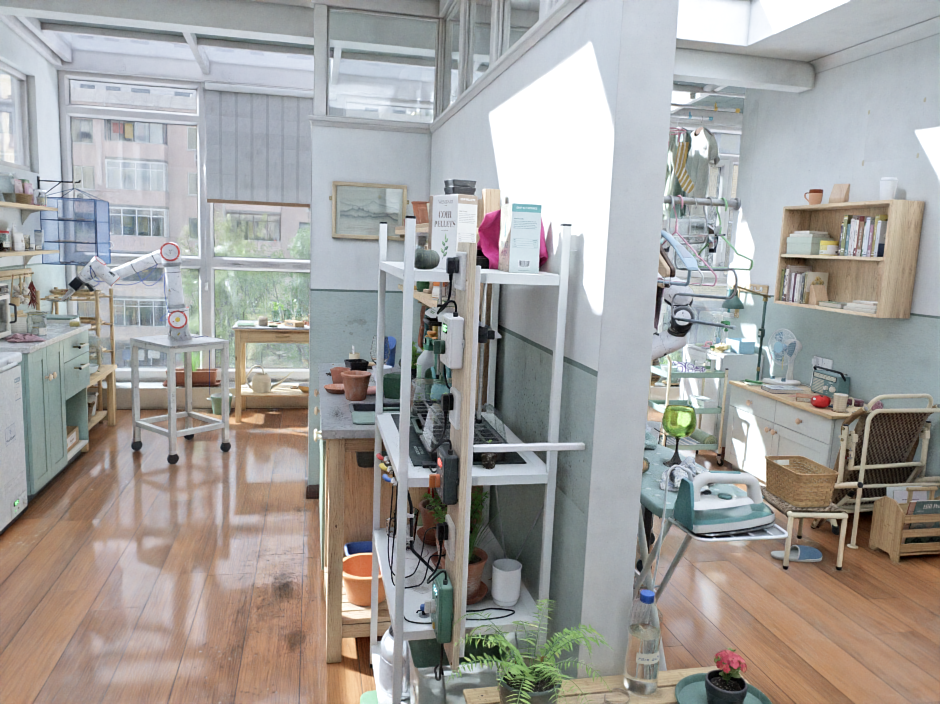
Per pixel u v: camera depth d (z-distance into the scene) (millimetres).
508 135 2416
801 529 3833
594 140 1678
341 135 3876
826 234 4616
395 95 6133
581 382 1744
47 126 5571
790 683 2534
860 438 3764
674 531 3872
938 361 3862
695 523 1801
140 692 2333
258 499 4083
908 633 2910
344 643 2666
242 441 5216
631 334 1638
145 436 5238
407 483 1761
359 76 6218
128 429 5403
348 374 2899
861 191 4415
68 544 3400
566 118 1865
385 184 3944
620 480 1688
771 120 5288
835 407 4091
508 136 2416
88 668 2449
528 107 2195
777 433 4471
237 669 2479
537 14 4008
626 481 1692
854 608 3100
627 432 1673
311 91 6114
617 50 1556
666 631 2847
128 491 4122
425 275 1695
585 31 1740
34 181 5321
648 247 1615
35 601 2871
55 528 3574
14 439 3532
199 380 6161
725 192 7134
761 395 4633
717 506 1816
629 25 1530
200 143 6077
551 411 1817
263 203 6180
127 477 4354
